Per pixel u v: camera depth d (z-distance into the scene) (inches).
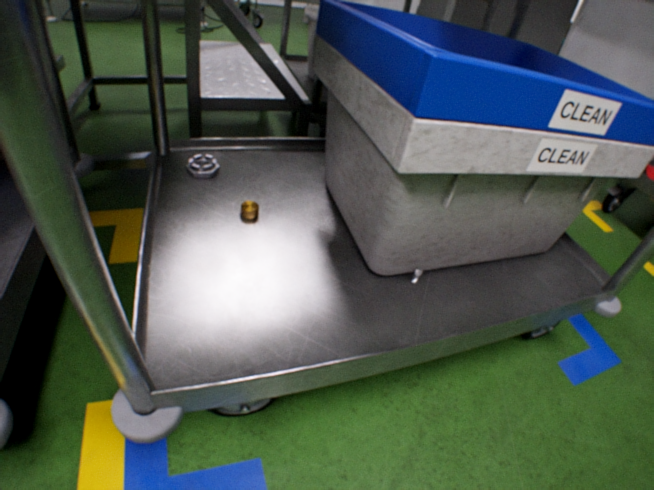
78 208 5.85
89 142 33.98
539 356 23.64
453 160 12.00
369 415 18.60
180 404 11.22
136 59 57.01
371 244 16.76
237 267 16.24
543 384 21.85
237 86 28.58
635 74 59.08
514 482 16.70
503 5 60.88
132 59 56.75
